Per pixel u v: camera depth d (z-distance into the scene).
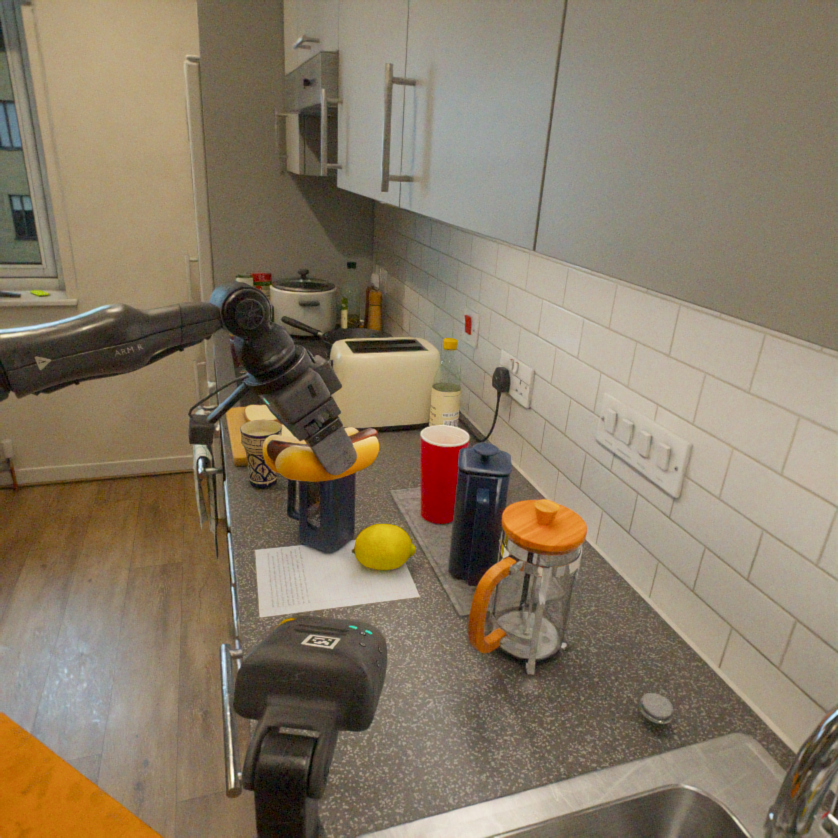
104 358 0.539
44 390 0.546
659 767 0.708
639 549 0.997
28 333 0.513
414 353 1.478
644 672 0.844
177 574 2.409
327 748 0.264
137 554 2.509
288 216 2.282
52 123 2.410
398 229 2.096
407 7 0.899
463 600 0.953
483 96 0.685
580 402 1.128
